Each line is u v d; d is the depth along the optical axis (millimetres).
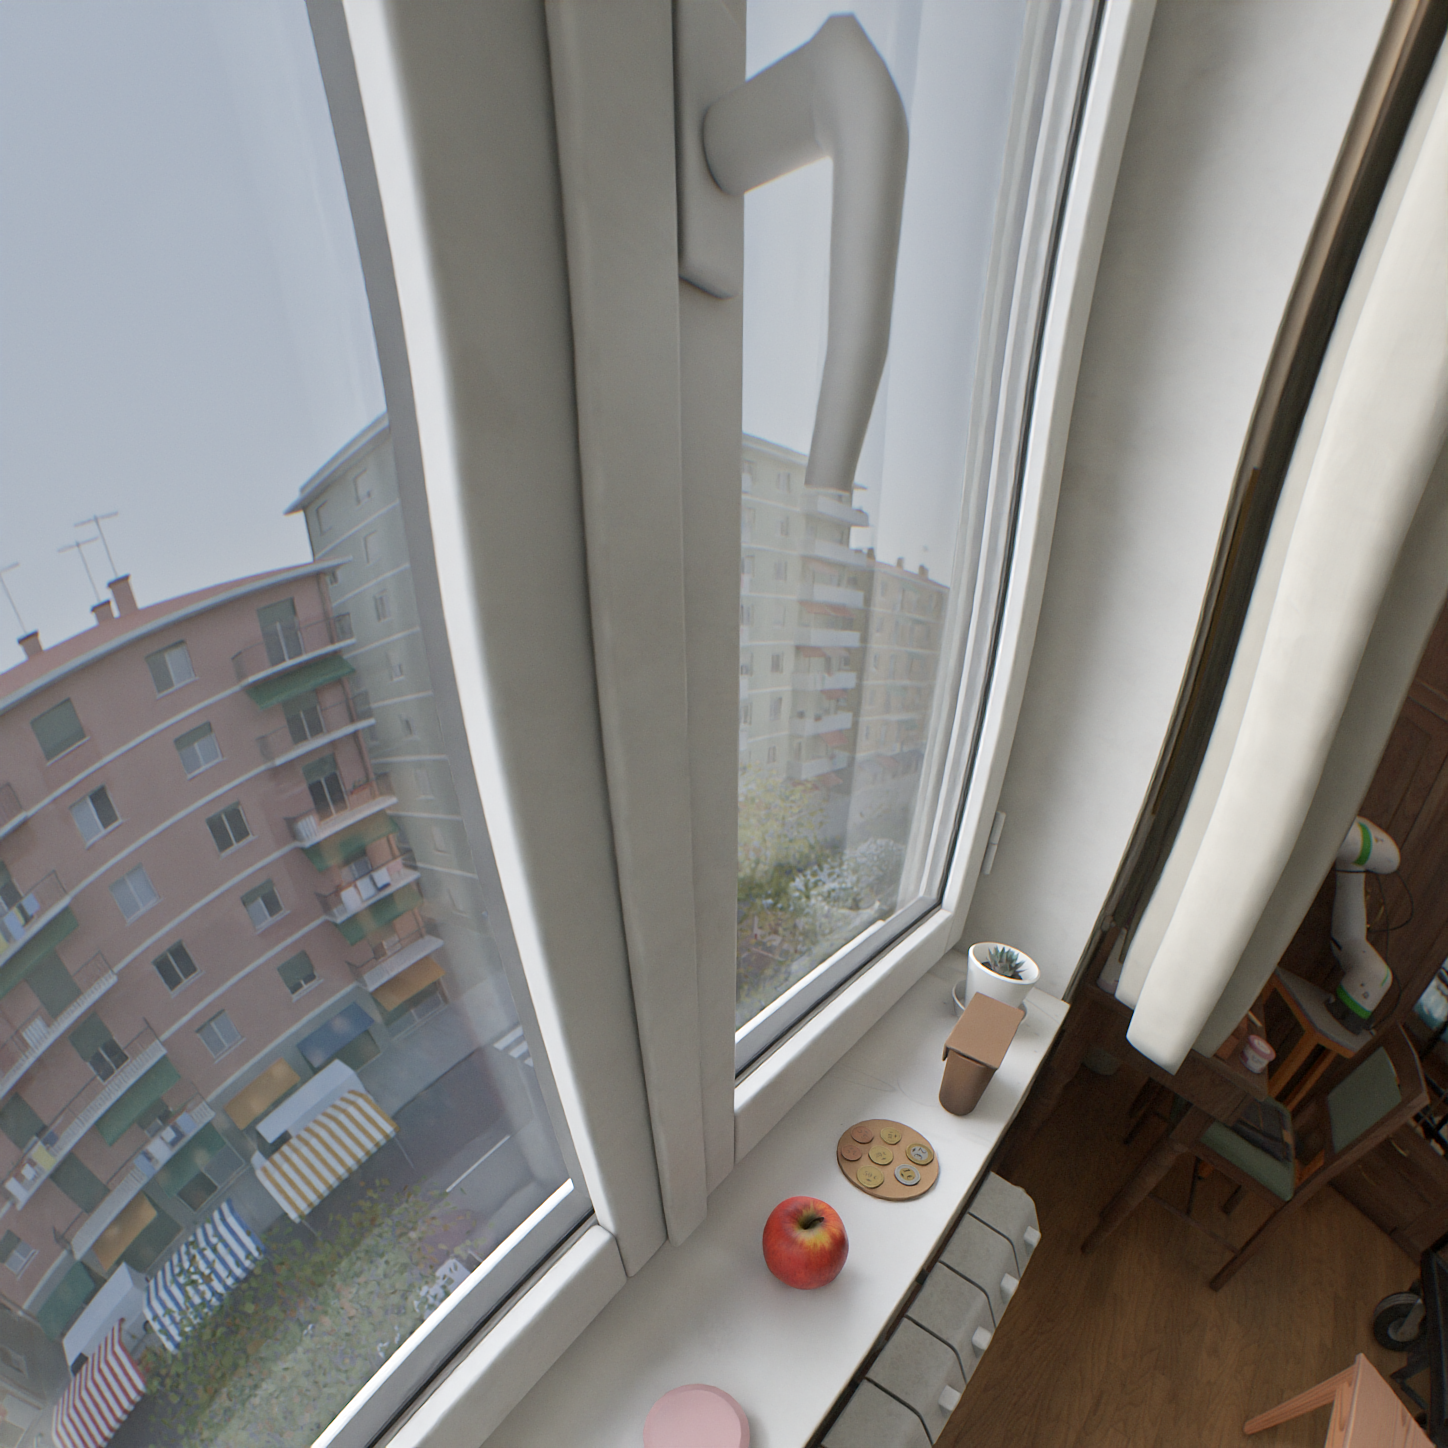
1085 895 550
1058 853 532
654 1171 364
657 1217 402
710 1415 389
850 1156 515
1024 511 192
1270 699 219
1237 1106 947
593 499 73
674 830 197
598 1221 380
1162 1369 1377
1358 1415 829
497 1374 333
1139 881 576
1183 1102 1252
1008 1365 1393
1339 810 277
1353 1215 1671
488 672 109
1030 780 484
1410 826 673
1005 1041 495
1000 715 388
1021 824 533
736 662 167
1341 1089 1059
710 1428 384
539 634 109
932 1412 551
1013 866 580
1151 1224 1615
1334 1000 1119
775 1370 424
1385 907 868
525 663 114
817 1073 509
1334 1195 1718
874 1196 500
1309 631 141
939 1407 560
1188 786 450
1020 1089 577
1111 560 221
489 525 69
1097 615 284
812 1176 512
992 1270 610
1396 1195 1472
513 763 138
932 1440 564
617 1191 340
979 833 511
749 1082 436
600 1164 312
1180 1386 1350
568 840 174
